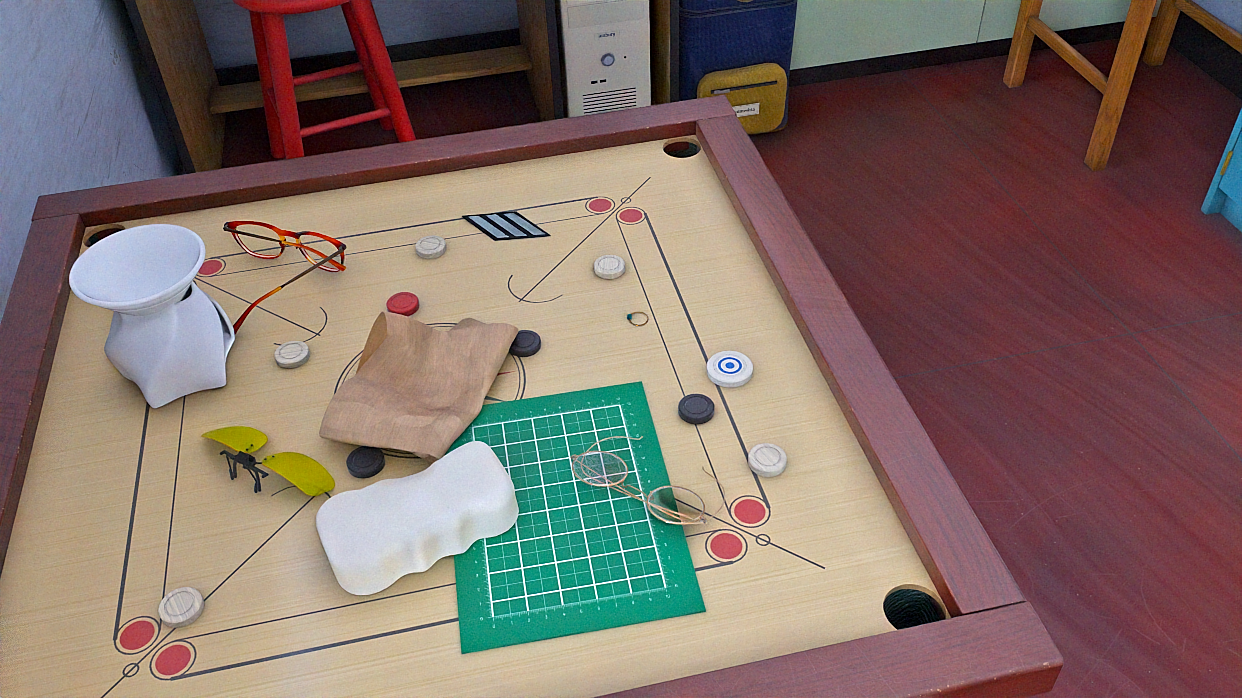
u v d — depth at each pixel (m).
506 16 2.553
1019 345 1.843
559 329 1.007
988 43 2.558
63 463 0.906
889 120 2.393
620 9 2.068
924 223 2.109
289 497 0.869
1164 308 1.899
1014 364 1.809
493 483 0.818
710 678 0.715
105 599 0.803
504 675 0.744
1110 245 2.035
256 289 1.069
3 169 1.298
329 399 0.950
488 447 0.850
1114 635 1.426
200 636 0.776
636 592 0.786
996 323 1.886
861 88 2.501
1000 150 2.288
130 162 1.849
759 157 1.175
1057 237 2.060
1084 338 1.850
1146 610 1.452
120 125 1.829
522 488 0.863
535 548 0.819
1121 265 1.991
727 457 0.883
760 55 2.233
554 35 2.048
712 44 2.191
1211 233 2.051
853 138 2.345
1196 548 1.522
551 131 1.231
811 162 2.282
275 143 2.314
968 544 0.787
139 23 1.866
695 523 0.829
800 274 1.024
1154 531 1.547
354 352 0.995
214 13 2.401
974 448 1.676
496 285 1.059
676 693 0.708
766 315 1.011
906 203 2.160
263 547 0.833
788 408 0.921
